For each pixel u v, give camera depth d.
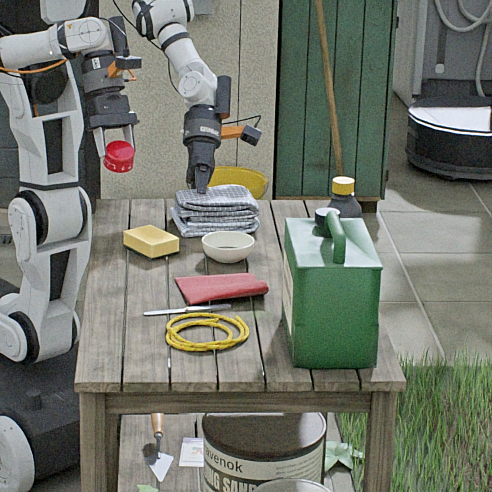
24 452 3.338
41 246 3.536
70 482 3.508
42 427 3.382
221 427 2.907
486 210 5.600
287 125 5.325
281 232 3.047
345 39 5.223
